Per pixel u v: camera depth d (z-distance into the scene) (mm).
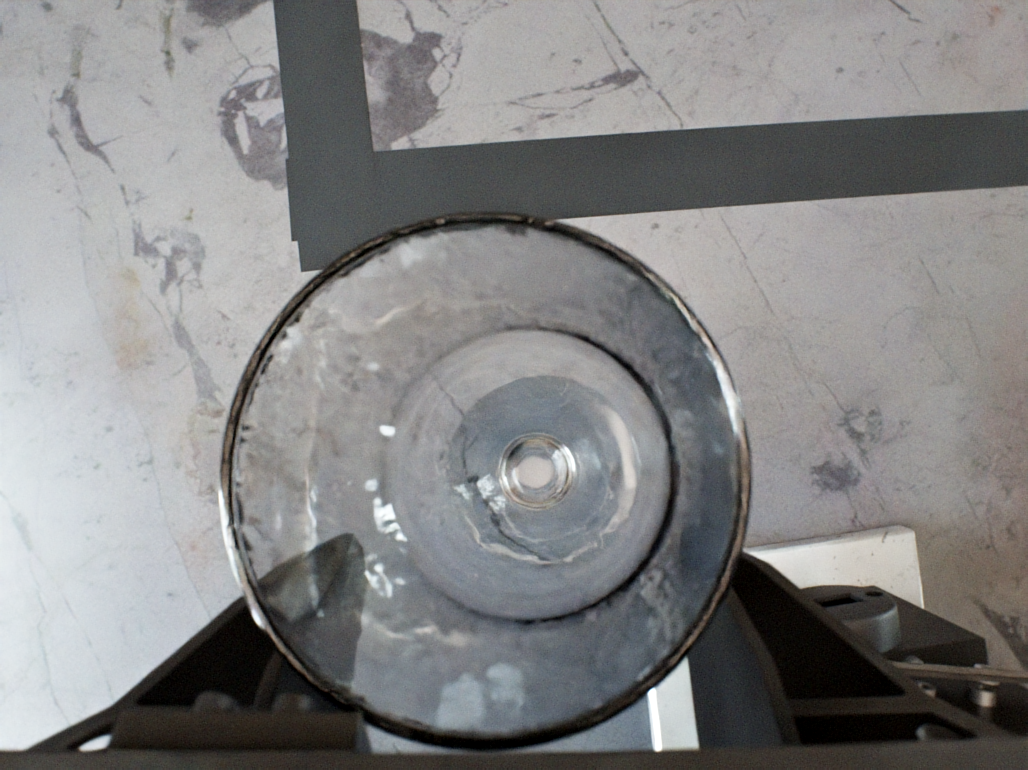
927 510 303
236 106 293
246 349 289
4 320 284
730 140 305
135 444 285
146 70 292
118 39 291
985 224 310
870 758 55
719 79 306
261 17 295
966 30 314
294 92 294
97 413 285
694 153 304
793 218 305
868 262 306
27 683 279
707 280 302
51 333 285
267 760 55
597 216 300
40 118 288
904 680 94
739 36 307
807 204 306
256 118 293
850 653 99
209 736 60
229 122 293
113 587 282
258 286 291
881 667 96
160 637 283
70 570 282
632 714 292
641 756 55
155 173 290
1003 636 303
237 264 291
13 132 287
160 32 293
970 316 308
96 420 285
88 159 289
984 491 305
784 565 286
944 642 222
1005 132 312
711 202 303
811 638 105
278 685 84
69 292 286
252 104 294
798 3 309
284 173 293
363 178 295
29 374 284
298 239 292
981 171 311
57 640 280
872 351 305
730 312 302
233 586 285
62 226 287
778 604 110
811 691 110
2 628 279
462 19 300
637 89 303
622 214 301
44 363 284
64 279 286
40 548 281
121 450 285
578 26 303
